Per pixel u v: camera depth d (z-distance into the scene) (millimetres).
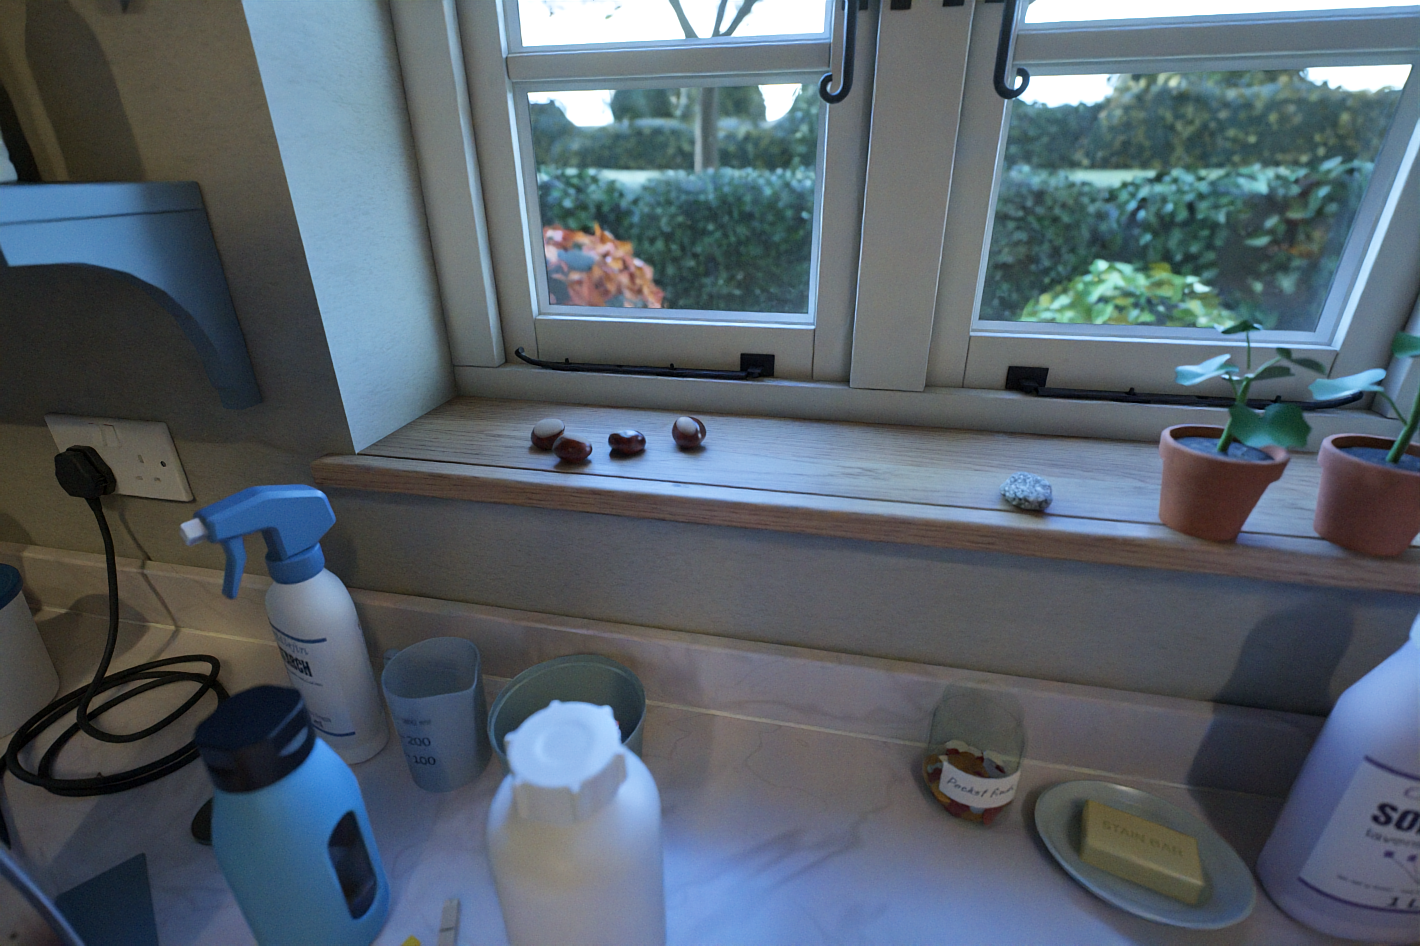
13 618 604
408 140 656
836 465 583
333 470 597
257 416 626
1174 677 536
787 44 585
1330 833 417
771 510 520
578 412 713
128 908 460
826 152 609
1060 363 641
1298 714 518
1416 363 558
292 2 514
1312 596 486
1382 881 411
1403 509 425
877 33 564
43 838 513
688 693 622
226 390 590
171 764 567
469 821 523
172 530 715
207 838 509
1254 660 515
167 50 500
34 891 360
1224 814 523
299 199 535
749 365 704
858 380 664
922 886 473
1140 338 628
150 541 730
